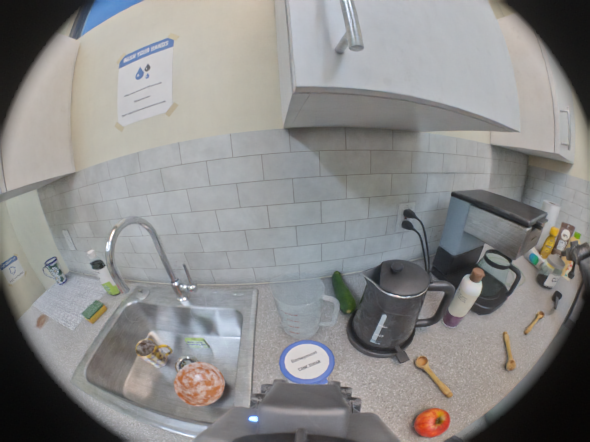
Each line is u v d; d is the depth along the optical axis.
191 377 0.341
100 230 0.488
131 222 0.345
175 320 0.504
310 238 0.572
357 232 0.582
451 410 0.118
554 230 0.333
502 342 0.205
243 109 0.428
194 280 0.593
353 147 0.488
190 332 0.525
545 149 0.255
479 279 0.282
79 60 0.238
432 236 0.631
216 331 0.528
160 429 0.104
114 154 0.413
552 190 0.422
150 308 0.483
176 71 0.361
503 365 0.145
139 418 0.107
